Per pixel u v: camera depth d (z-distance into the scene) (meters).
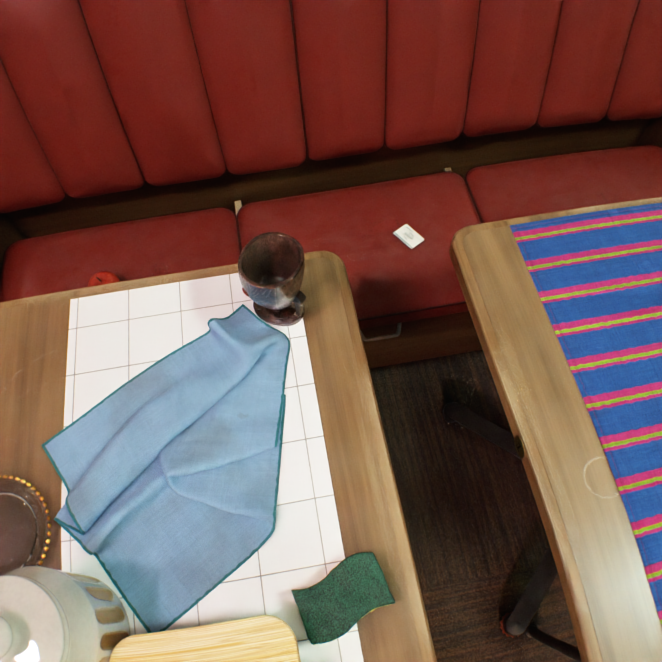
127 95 1.079
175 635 0.565
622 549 0.654
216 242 1.263
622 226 0.884
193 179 1.277
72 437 0.747
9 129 1.081
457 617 1.283
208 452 0.713
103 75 1.049
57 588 0.539
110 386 0.782
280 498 0.699
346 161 1.381
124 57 1.011
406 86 1.169
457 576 1.327
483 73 1.175
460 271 0.862
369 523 0.682
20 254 1.270
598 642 0.603
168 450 0.720
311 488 0.704
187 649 0.558
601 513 0.676
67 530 0.687
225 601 0.645
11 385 0.790
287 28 1.034
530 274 0.848
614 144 1.489
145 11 0.946
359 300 1.176
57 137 1.119
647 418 0.731
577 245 0.869
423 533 1.378
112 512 0.684
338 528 0.680
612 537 0.661
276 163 1.269
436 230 1.248
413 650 0.613
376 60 1.115
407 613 0.633
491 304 0.825
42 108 1.060
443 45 1.100
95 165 1.186
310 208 1.299
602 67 1.185
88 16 0.941
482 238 0.884
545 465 0.709
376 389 1.566
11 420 0.764
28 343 0.822
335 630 0.602
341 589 0.624
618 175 1.309
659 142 1.400
